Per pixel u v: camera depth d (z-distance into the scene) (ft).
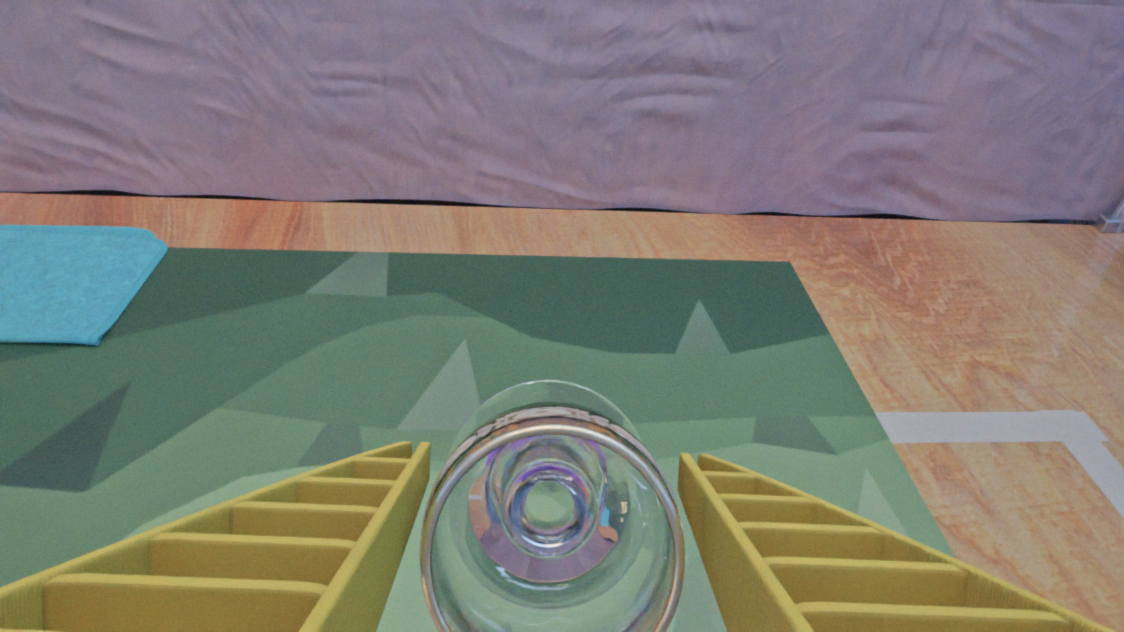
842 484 2.096
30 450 1.967
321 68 2.753
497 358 2.386
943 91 3.011
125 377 2.195
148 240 2.698
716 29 2.769
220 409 2.129
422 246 2.854
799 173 3.162
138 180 2.948
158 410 2.107
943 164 3.186
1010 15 2.825
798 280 2.860
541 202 3.130
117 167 2.925
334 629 0.253
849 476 2.121
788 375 2.433
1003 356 2.614
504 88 2.837
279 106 2.803
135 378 2.195
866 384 2.443
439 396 2.236
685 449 2.151
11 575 1.696
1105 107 3.115
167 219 2.858
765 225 3.176
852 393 2.391
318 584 0.266
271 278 2.612
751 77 2.885
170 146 2.882
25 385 2.140
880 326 2.692
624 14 2.724
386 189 3.075
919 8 2.806
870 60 2.889
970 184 3.236
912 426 2.309
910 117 3.073
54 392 2.129
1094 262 3.155
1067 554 1.983
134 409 2.103
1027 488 2.151
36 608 0.259
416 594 1.739
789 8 2.755
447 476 0.382
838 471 2.132
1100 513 2.101
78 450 1.979
